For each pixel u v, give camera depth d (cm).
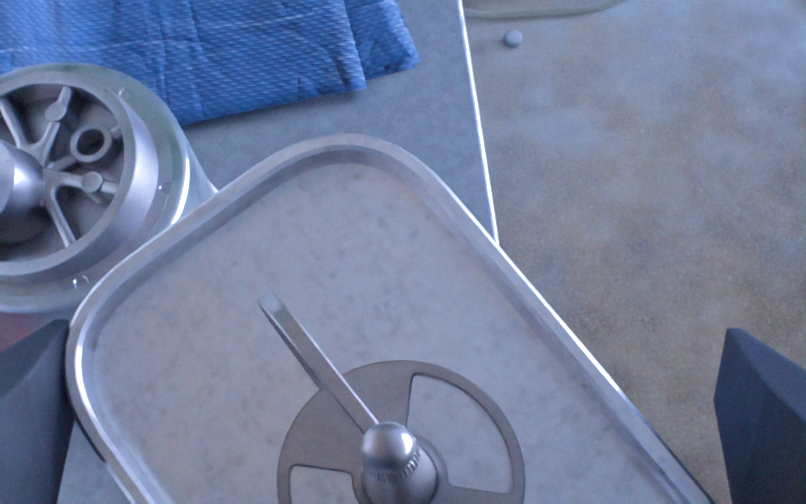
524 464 12.1
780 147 150.8
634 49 157.4
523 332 12.5
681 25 159.3
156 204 35.5
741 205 146.9
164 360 12.5
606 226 145.4
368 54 52.4
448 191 12.6
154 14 53.1
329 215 12.9
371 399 12.3
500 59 156.4
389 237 12.8
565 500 12.0
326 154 12.9
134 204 34.7
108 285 12.4
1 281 34.3
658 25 159.3
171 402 12.4
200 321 12.6
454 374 12.3
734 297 141.2
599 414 12.2
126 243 34.9
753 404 11.4
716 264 143.2
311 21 53.0
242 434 12.3
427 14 53.9
